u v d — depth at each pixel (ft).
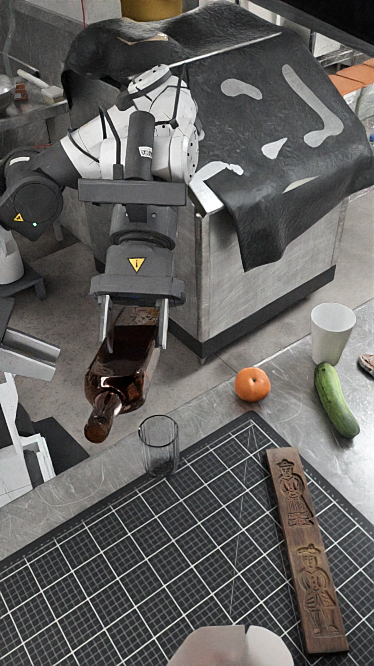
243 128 6.373
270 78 6.748
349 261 9.631
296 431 3.391
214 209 5.879
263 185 6.163
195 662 2.258
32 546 2.895
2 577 2.782
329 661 2.467
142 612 2.639
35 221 3.306
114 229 2.380
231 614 2.621
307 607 2.599
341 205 7.620
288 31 7.075
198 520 2.972
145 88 3.056
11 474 4.182
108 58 6.474
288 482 3.082
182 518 2.984
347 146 6.816
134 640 2.552
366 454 3.257
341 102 6.995
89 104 6.741
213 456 3.265
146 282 2.320
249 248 6.428
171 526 2.952
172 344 8.250
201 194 5.885
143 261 2.351
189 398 7.476
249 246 6.406
